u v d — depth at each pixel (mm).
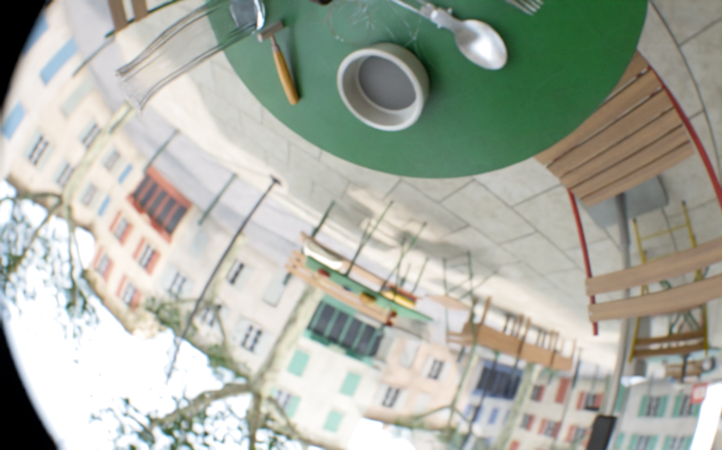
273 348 3720
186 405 2074
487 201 1503
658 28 369
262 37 211
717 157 516
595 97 186
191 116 2016
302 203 2746
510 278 2321
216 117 1838
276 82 323
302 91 326
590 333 3048
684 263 293
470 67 221
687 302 269
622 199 899
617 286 440
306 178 2168
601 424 446
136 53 1191
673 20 307
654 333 2260
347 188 2032
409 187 1692
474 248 2072
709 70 325
